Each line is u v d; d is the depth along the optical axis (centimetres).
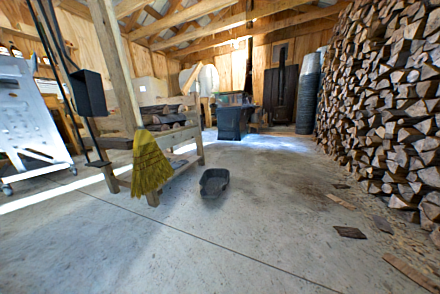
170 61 437.0
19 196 97.1
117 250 54.0
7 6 169.0
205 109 386.2
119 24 286.3
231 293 39.5
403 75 62.7
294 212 67.7
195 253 51.1
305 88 211.5
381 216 62.3
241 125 231.4
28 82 97.7
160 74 402.3
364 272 42.4
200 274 44.5
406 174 64.6
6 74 88.8
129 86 54.5
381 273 41.9
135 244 56.1
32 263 51.1
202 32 292.1
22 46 175.7
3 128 90.8
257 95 417.5
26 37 175.1
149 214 72.2
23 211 80.8
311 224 60.4
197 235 58.4
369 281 40.2
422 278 39.4
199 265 47.1
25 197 95.4
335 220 61.7
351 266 44.2
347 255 47.4
